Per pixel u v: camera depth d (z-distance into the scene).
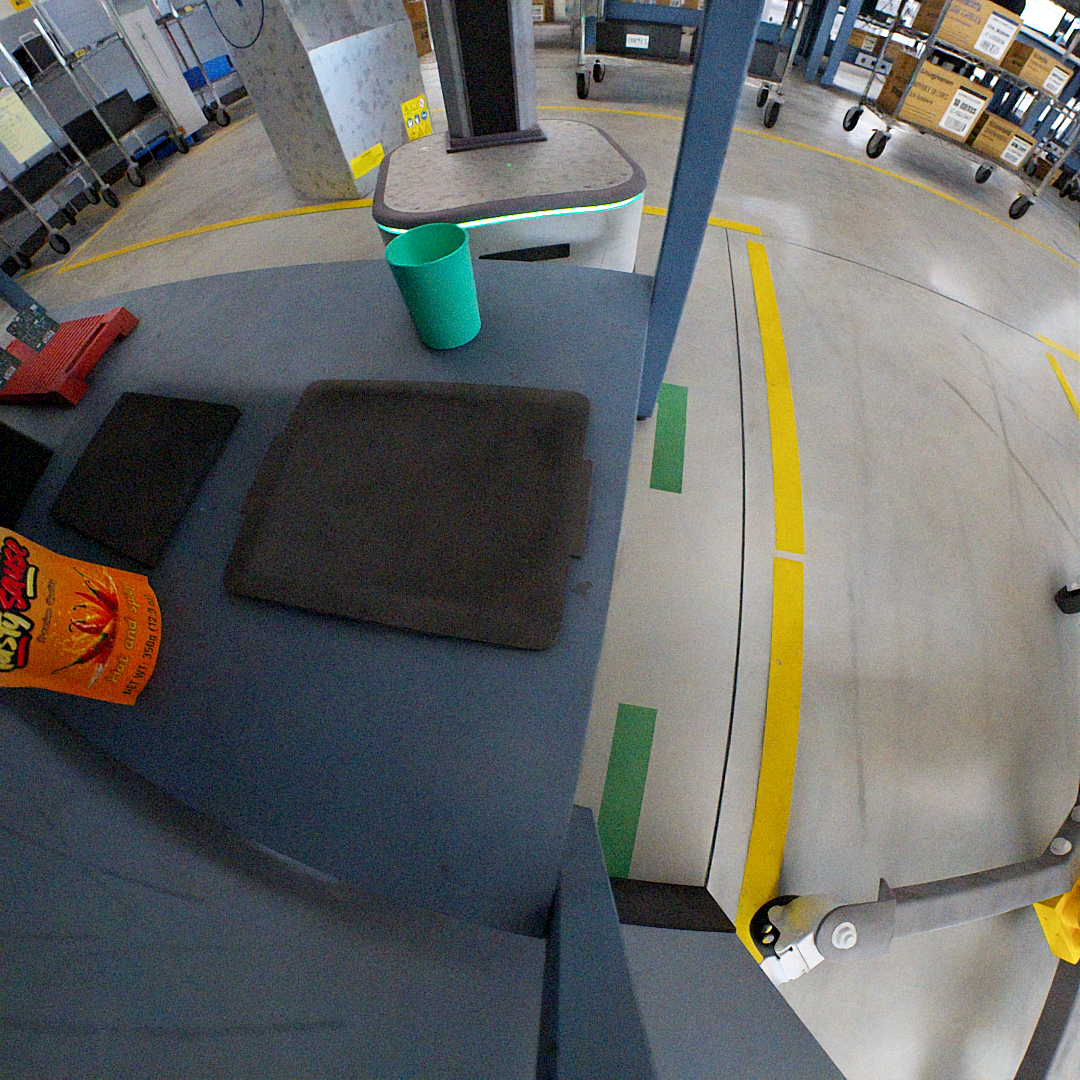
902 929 0.280
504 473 0.304
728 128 0.229
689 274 0.367
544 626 0.262
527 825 0.227
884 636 0.494
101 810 0.217
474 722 0.250
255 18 0.480
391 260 0.294
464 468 0.306
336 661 0.264
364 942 0.211
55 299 0.984
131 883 0.166
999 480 0.590
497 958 0.231
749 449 0.604
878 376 0.673
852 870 0.386
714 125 0.229
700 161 0.259
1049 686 0.448
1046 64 0.598
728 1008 0.193
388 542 0.285
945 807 0.402
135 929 0.135
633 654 0.497
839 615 0.507
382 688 0.258
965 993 0.296
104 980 0.095
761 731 0.458
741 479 0.584
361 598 0.269
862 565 0.533
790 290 0.763
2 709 0.254
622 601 0.521
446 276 0.291
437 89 1.502
